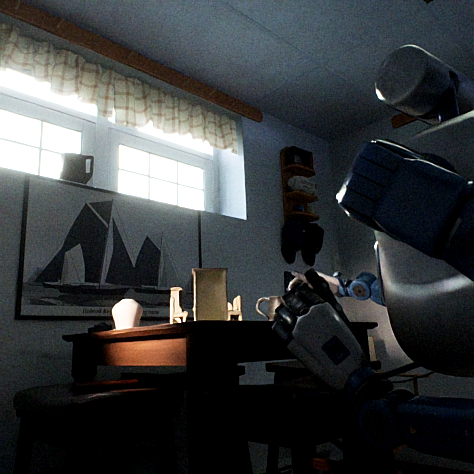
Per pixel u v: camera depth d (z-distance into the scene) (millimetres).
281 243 2885
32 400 1253
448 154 712
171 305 1331
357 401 745
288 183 2946
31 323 1759
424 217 578
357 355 776
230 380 1832
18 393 1352
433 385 2694
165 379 1614
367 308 3078
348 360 774
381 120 3184
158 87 2513
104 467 1459
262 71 2576
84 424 1064
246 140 2843
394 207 608
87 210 1998
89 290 1934
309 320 806
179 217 2341
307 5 2084
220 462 1090
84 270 1935
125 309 1493
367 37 2322
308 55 2450
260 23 2191
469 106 927
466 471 2486
